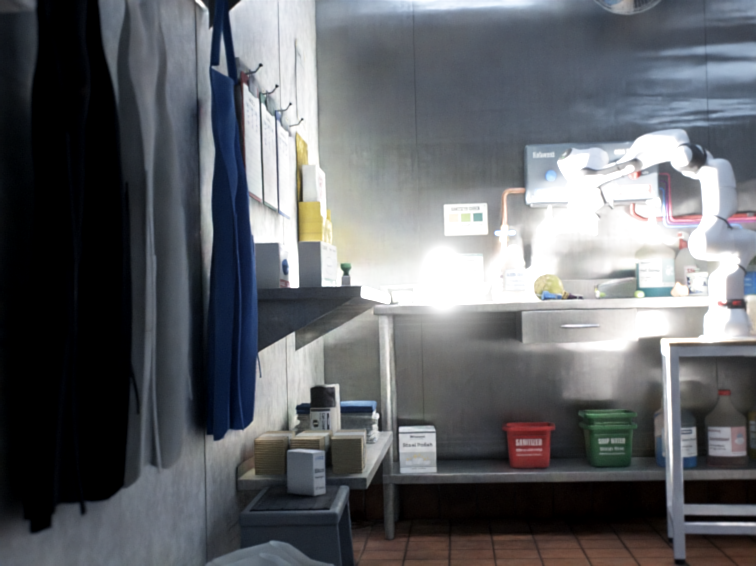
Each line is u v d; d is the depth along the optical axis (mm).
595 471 4197
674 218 4600
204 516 2452
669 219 4603
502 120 4701
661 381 4619
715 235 3821
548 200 4553
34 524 1327
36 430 1326
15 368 1425
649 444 4617
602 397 4637
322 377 4669
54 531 1546
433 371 4696
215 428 2346
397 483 4245
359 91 4753
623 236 4648
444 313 4699
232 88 2492
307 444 2859
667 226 4591
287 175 3579
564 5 4693
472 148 4708
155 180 1926
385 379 4259
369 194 4738
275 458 2864
